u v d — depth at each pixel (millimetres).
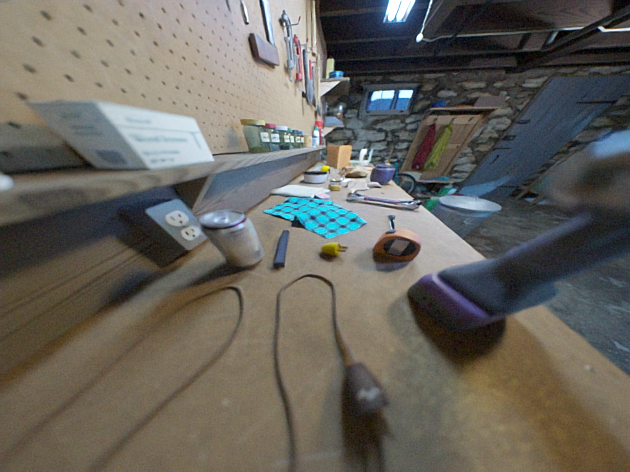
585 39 1278
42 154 144
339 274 254
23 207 91
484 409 126
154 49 213
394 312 197
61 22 145
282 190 641
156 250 252
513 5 1134
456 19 1206
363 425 118
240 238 209
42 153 144
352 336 173
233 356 156
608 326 921
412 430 116
